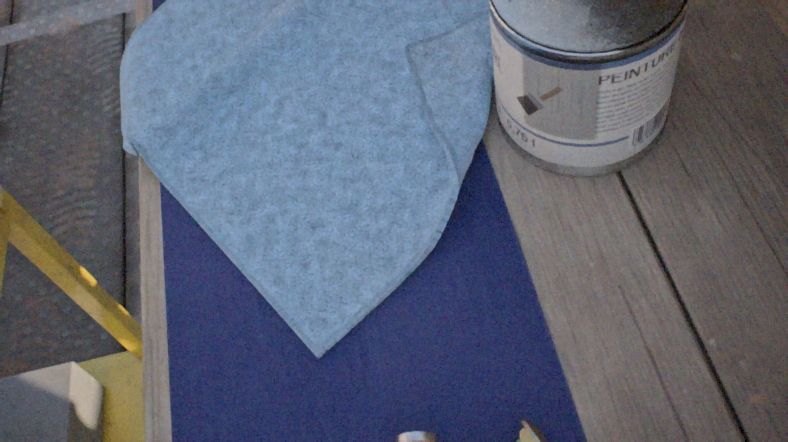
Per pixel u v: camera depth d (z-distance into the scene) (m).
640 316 0.444
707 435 0.403
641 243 0.470
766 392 0.410
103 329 1.469
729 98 0.518
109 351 1.440
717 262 0.455
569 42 0.416
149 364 0.480
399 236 0.495
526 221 0.492
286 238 0.509
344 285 0.482
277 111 0.573
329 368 0.458
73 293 1.006
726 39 0.546
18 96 1.872
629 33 0.413
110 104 1.804
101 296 1.044
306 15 0.606
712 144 0.500
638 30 0.413
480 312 0.461
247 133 0.565
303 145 0.550
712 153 0.497
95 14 1.997
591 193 0.495
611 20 0.427
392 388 0.444
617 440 0.409
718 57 0.539
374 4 0.619
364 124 0.552
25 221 0.892
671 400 0.416
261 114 0.574
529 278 0.468
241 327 0.482
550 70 0.431
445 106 0.537
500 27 0.443
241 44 0.619
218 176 0.548
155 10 0.667
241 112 0.577
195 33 0.636
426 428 0.428
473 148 0.513
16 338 1.490
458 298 0.469
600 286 0.459
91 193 1.661
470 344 0.451
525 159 0.517
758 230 0.462
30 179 1.714
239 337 0.479
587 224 0.483
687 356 0.427
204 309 0.494
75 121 1.792
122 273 1.537
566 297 0.458
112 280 1.528
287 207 0.523
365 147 0.540
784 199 0.470
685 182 0.488
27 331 1.495
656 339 0.435
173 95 0.600
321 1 0.616
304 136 0.555
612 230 0.478
